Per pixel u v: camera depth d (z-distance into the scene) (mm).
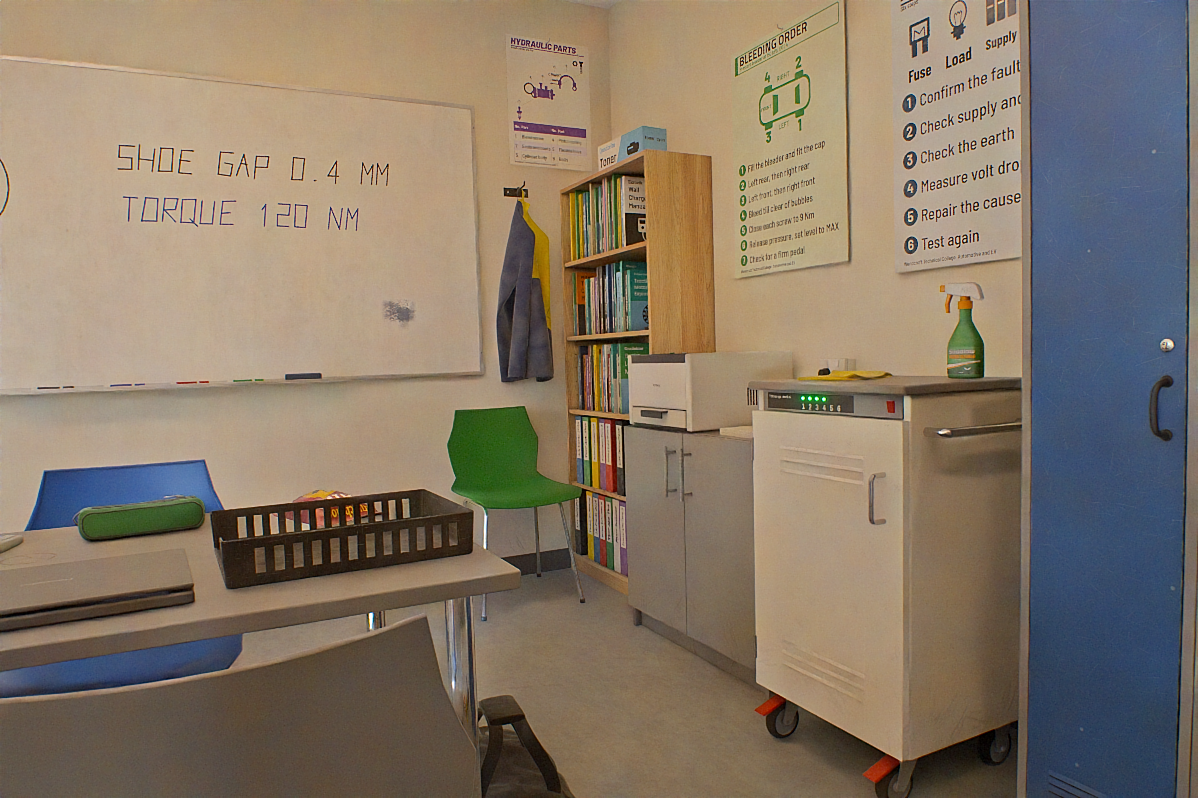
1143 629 1363
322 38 3261
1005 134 2019
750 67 2906
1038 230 1499
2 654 822
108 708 535
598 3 3787
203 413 3119
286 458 3267
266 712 590
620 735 2142
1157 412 1326
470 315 3586
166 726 554
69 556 1235
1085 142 1408
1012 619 1833
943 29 2164
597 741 2112
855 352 2544
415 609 3291
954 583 1735
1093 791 1453
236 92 3111
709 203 3172
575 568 3321
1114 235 1373
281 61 3194
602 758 2021
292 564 1062
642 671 2577
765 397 2067
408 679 667
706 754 2025
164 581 977
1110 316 1388
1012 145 2004
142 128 2968
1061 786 1508
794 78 2703
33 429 2862
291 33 3206
